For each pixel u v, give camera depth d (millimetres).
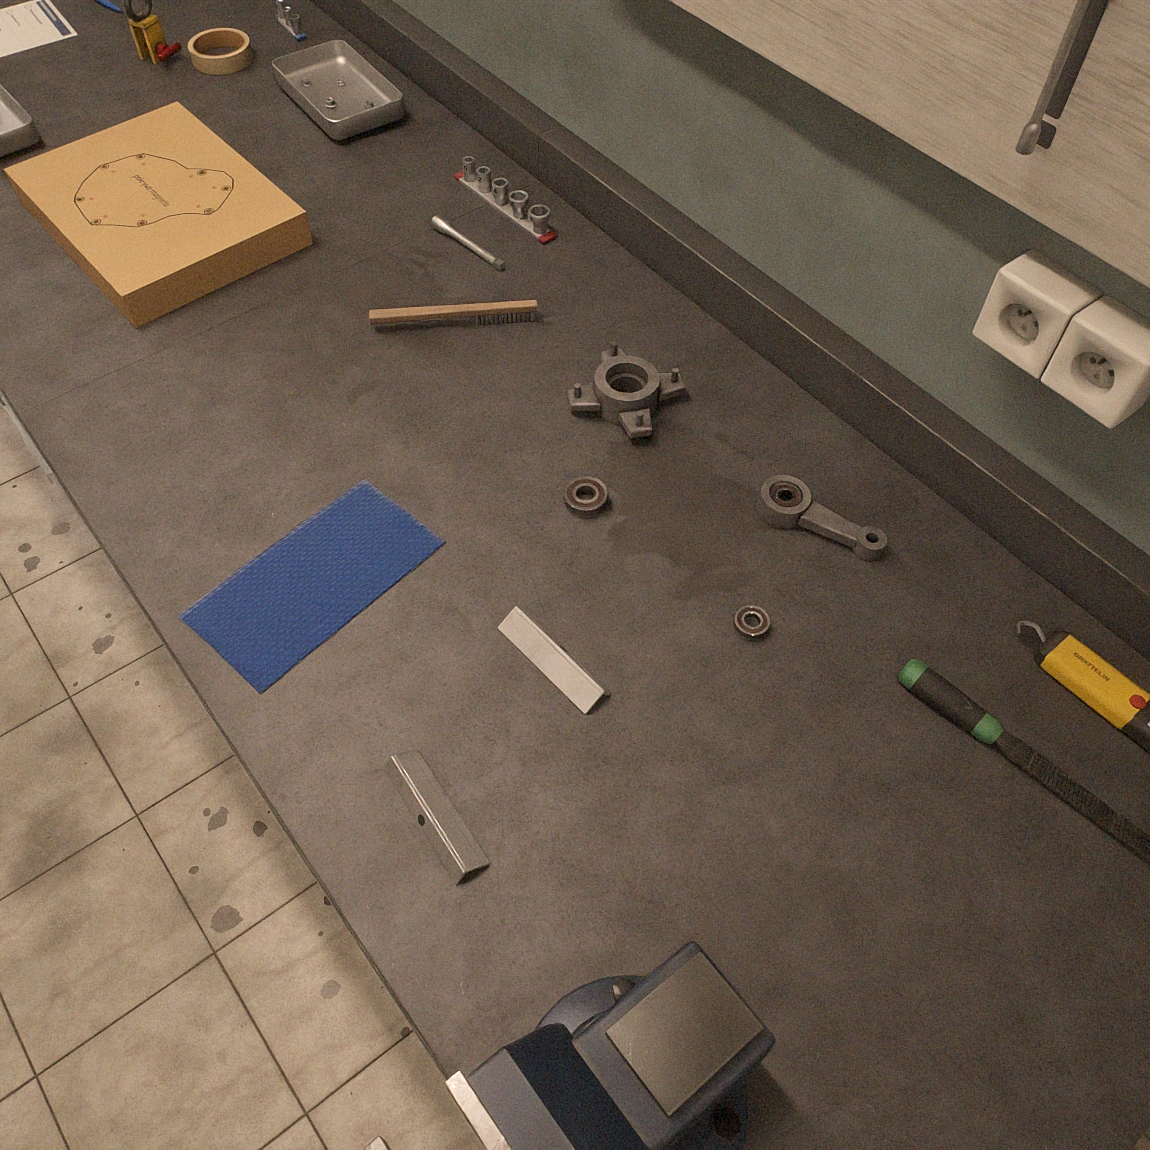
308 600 1001
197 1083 1566
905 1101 755
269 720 928
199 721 1922
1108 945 822
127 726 1914
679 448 1127
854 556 1045
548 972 804
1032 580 1031
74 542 2160
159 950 1680
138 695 1952
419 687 950
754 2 959
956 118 852
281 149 1447
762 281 1186
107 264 1221
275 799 884
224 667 959
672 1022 672
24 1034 1603
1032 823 881
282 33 1633
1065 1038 781
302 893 1738
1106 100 746
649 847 864
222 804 1828
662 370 1198
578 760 910
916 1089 759
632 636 985
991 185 857
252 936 1695
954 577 1031
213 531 1052
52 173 1326
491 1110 600
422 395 1169
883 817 883
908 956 815
